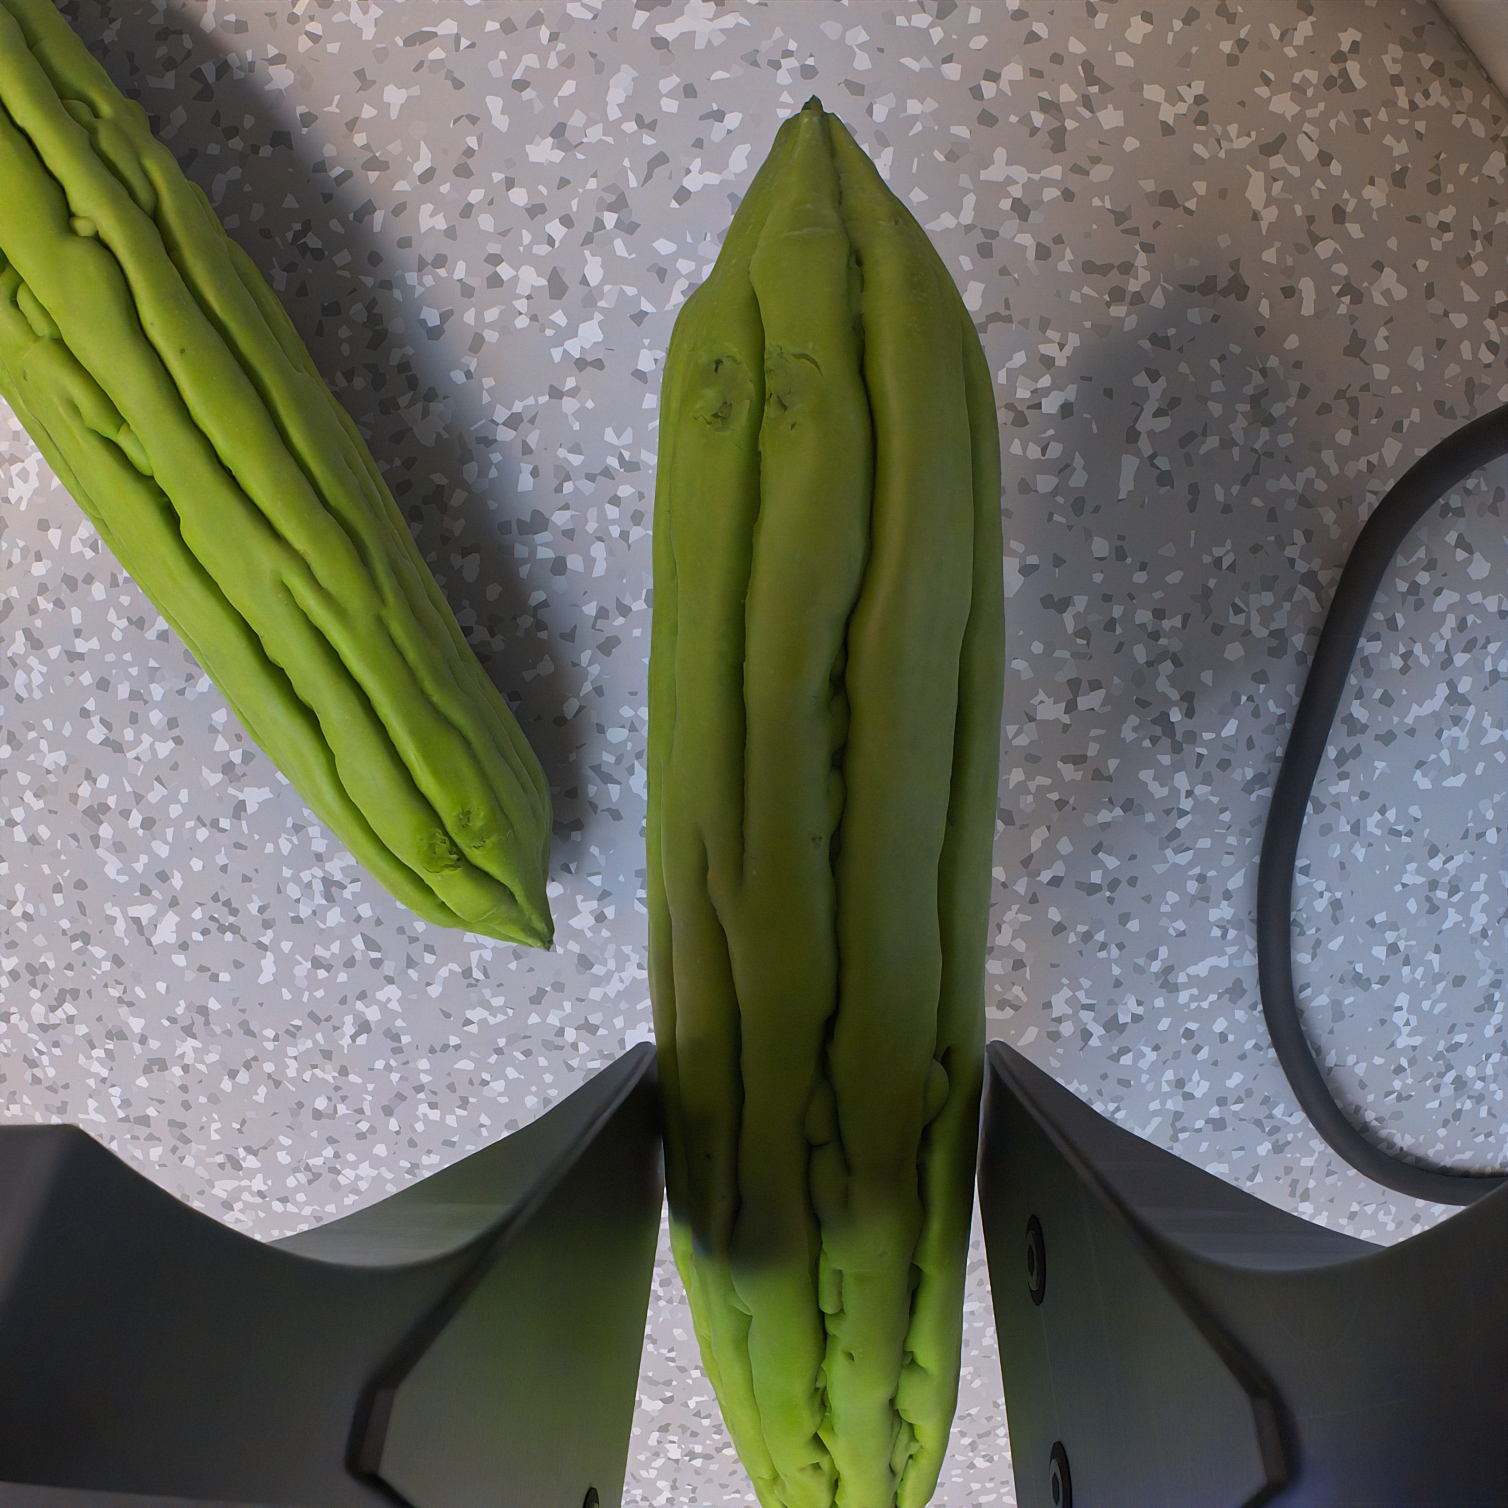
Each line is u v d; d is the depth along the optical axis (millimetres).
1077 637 176
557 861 200
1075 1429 99
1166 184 136
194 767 189
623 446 161
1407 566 166
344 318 149
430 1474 68
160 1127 231
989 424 95
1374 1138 229
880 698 99
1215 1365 64
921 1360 148
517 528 168
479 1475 78
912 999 115
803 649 96
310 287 146
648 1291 140
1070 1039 218
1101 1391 90
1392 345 146
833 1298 136
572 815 195
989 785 110
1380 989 210
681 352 92
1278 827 187
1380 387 150
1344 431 154
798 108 132
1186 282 144
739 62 129
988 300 147
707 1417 275
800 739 101
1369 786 187
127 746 186
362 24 124
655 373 155
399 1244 77
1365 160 130
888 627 96
